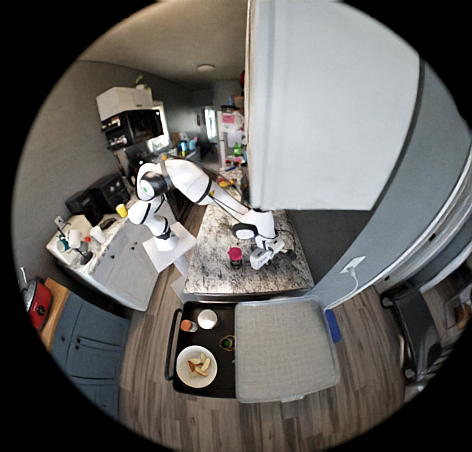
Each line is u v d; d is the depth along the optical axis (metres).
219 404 0.575
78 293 0.657
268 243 0.548
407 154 0.165
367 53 0.072
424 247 0.743
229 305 0.592
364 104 0.133
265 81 0.124
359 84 0.113
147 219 0.627
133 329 0.949
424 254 0.735
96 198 0.821
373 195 0.255
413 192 0.229
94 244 0.693
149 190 0.397
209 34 0.676
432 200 0.246
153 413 0.364
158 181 0.394
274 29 0.072
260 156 0.197
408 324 0.693
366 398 0.426
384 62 0.072
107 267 0.706
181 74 1.719
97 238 0.668
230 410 0.539
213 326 0.450
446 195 0.227
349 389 0.566
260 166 0.208
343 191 0.248
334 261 0.451
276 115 0.154
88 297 0.762
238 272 0.643
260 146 0.186
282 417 0.479
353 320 1.091
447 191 0.214
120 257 0.855
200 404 0.552
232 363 0.417
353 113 0.146
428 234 0.688
